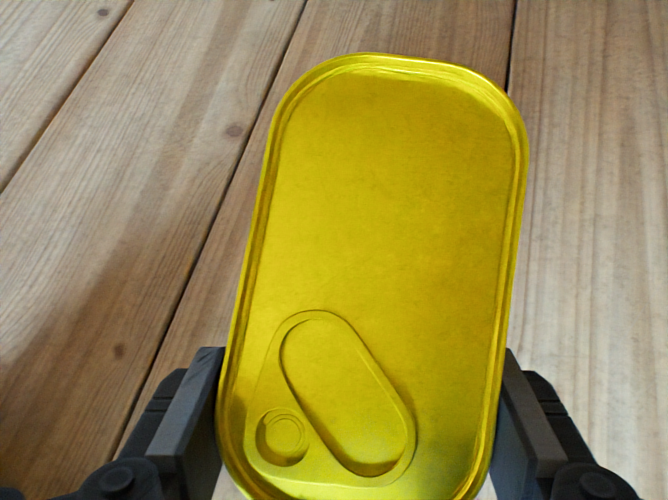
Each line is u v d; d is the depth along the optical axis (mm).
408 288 111
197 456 97
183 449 90
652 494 200
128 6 399
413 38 349
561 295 244
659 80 309
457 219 113
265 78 341
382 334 110
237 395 111
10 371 249
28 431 233
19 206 302
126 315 259
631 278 246
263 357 111
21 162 323
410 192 114
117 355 248
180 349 247
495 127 115
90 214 295
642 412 215
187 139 319
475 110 116
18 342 257
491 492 204
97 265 276
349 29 360
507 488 99
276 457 107
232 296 259
